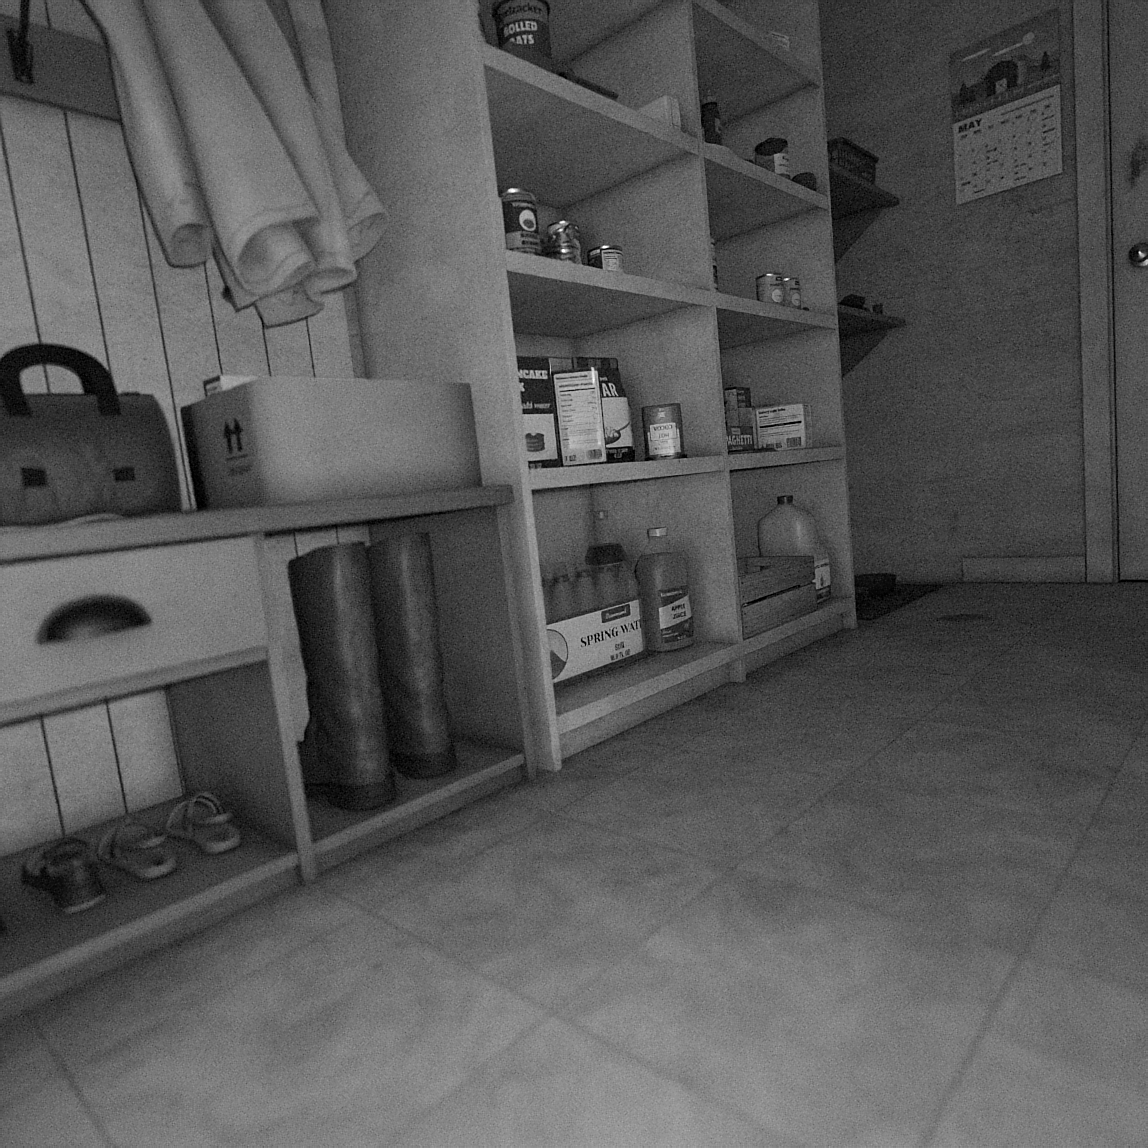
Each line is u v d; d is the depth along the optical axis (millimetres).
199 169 926
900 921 774
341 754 1081
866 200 2536
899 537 2831
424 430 1126
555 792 1199
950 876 846
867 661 1779
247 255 991
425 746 1178
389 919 879
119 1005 771
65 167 1102
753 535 2304
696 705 1577
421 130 1253
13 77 1043
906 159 2612
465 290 1244
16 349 966
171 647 844
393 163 1315
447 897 915
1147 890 782
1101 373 2329
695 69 1564
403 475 1101
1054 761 1119
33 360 975
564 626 1447
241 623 900
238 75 963
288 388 975
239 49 1007
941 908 789
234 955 839
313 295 1073
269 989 771
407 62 1250
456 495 1116
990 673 1584
